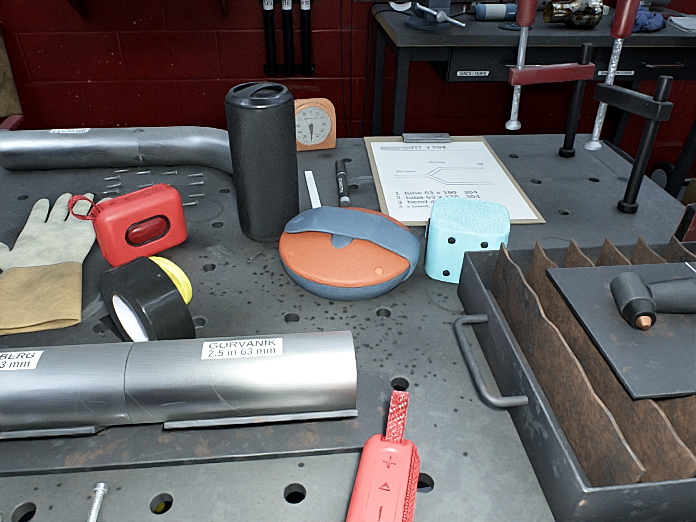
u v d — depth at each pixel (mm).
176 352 382
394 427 330
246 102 547
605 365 431
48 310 530
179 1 2022
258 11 2072
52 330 524
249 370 376
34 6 1980
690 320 441
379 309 561
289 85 2260
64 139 798
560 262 572
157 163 832
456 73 1750
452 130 2459
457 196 766
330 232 574
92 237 651
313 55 2194
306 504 378
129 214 579
